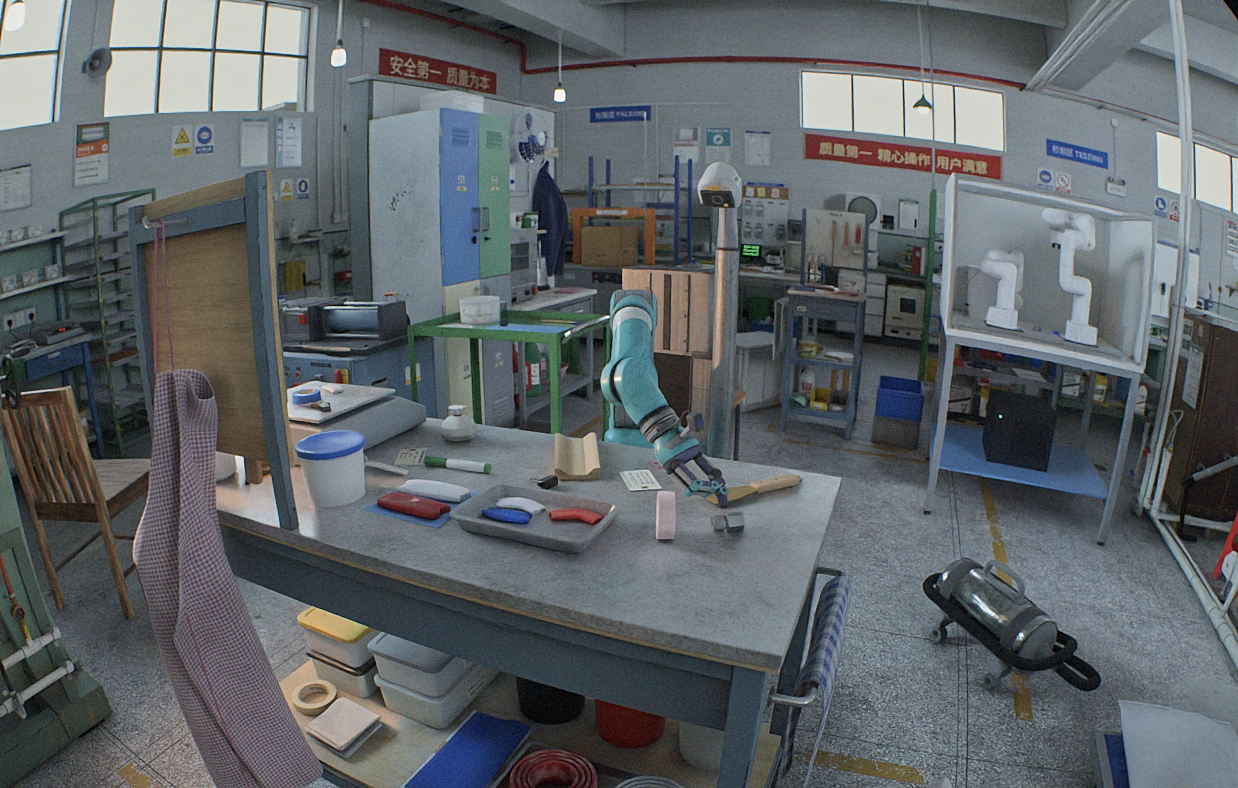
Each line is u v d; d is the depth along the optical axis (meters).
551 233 4.571
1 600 1.402
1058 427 4.459
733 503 1.170
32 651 1.347
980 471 2.929
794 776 1.613
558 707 1.483
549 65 7.915
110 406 3.654
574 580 0.936
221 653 1.120
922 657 2.045
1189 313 2.710
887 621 2.251
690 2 6.933
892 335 6.989
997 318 2.628
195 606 1.067
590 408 4.591
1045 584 2.412
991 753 1.602
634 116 7.767
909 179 6.773
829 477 1.280
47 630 1.421
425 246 3.102
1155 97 4.980
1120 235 2.649
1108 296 2.919
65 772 1.400
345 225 6.052
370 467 1.325
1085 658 1.935
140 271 1.050
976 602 1.934
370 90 2.935
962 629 2.174
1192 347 2.657
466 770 1.334
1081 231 2.351
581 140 8.148
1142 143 5.303
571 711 1.505
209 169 4.464
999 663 1.822
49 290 3.435
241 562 1.253
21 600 1.472
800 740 1.738
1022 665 1.687
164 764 1.525
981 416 3.825
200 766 1.545
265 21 4.516
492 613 0.959
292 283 5.516
